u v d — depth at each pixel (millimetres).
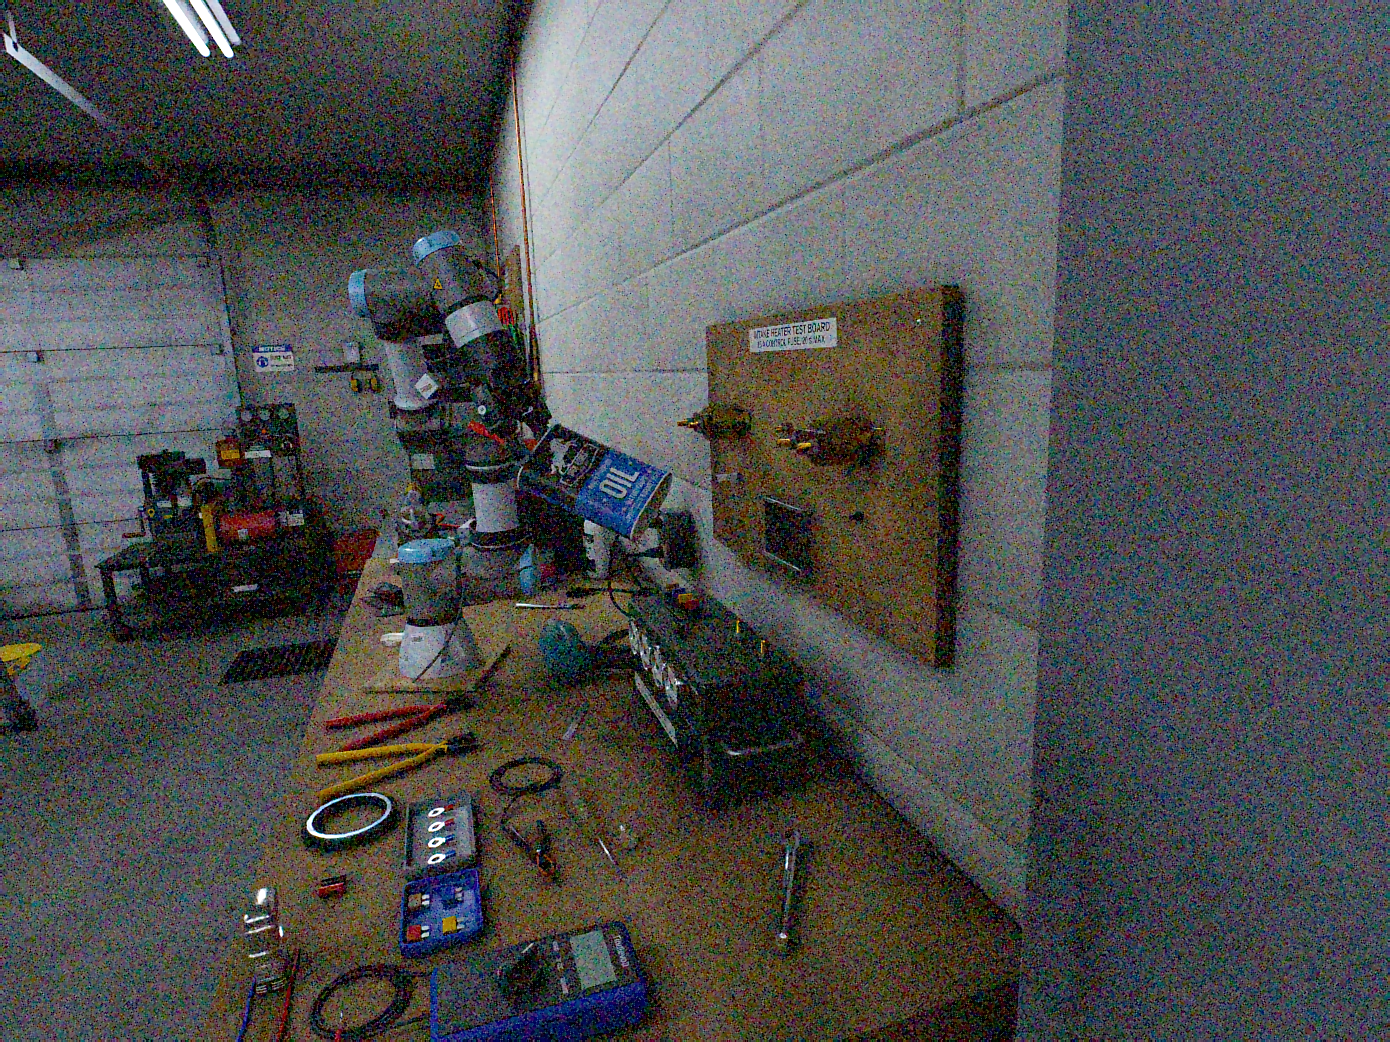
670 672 938
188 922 2018
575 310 2368
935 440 674
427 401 1132
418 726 1088
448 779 942
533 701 1155
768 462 1025
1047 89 544
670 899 714
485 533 1197
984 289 629
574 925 685
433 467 4891
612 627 1469
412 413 1130
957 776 732
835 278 856
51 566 4818
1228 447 220
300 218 4956
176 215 4743
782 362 952
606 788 908
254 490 4461
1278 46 196
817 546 912
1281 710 217
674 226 1373
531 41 2655
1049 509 272
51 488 4746
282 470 5183
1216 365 219
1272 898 225
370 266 5132
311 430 5195
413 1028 582
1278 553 212
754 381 1042
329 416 5214
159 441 4885
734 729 841
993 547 651
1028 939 306
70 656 4086
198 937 1961
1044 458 586
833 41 807
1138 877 261
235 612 4759
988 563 660
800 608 1033
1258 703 222
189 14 2633
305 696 3450
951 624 718
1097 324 248
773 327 966
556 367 2835
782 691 852
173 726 3195
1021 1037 315
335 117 3936
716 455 1215
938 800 767
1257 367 210
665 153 1382
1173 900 252
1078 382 256
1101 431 252
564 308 2547
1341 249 191
